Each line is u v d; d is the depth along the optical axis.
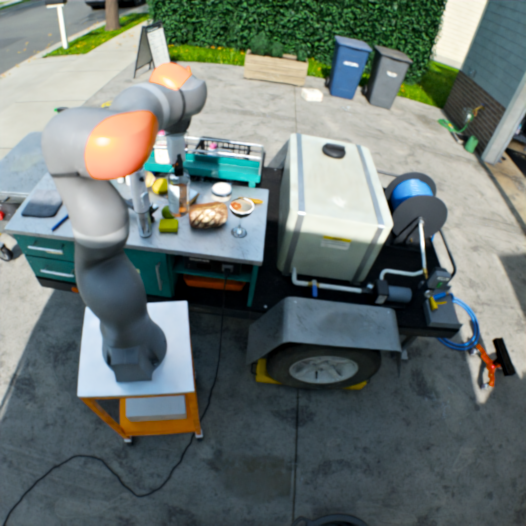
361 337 1.453
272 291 1.745
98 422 1.656
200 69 5.227
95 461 1.514
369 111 4.827
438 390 2.011
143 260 1.441
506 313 2.514
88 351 1.104
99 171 0.549
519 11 3.293
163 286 1.576
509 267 2.914
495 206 3.624
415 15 5.251
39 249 1.368
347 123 4.374
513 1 3.371
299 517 1.347
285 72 4.923
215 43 6.183
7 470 1.365
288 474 1.615
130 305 0.814
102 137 0.513
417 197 1.796
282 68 4.874
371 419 1.859
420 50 5.750
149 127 0.586
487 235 3.194
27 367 1.774
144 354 1.030
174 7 5.500
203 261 1.472
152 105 0.649
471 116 4.544
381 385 2.011
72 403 1.695
